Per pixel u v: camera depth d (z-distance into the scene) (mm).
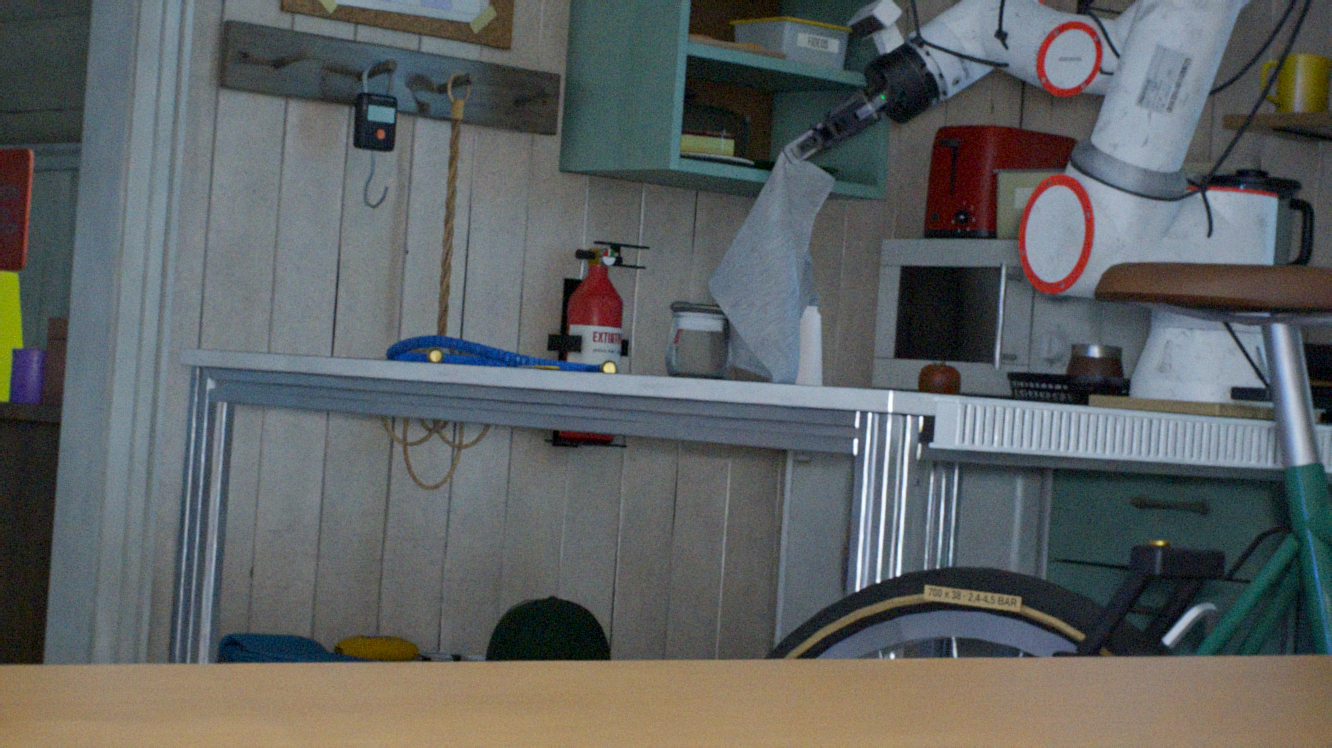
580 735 700
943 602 2356
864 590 2424
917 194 4937
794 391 2677
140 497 3946
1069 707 860
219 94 4024
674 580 4610
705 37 4325
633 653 4560
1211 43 2829
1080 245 2880
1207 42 2827
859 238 4852
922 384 4516
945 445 2603
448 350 4300
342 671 814
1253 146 4736
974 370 4640
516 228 4375
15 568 4251
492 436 4360
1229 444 2847
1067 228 2900
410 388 3126
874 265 4877
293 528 4132
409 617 4272
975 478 4379
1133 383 3005
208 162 4018
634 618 4558
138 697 714
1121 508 4206
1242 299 2125
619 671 873
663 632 4599
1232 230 2956
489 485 4360
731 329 4670
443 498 4305
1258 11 4745
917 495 4462
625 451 4533
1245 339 2961
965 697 868
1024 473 4320
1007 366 4590
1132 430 2757
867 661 973
